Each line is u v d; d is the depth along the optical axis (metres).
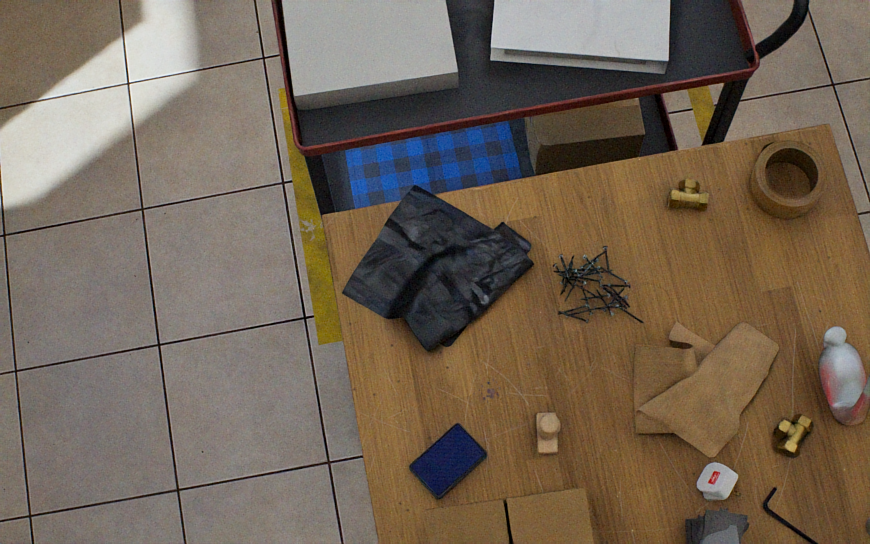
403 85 1.953
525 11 1.981
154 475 2.611
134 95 2.890
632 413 1.801
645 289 1.859
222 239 2.775
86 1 2.972
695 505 1.757
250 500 2.593
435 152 2.620
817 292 1.853
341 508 2.585
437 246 1.879
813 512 1.751
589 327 1.842
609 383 1.815
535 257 1.877
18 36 2.946
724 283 1.860
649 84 1.984
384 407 1.809
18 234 2.786
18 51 2.933
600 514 1.756
